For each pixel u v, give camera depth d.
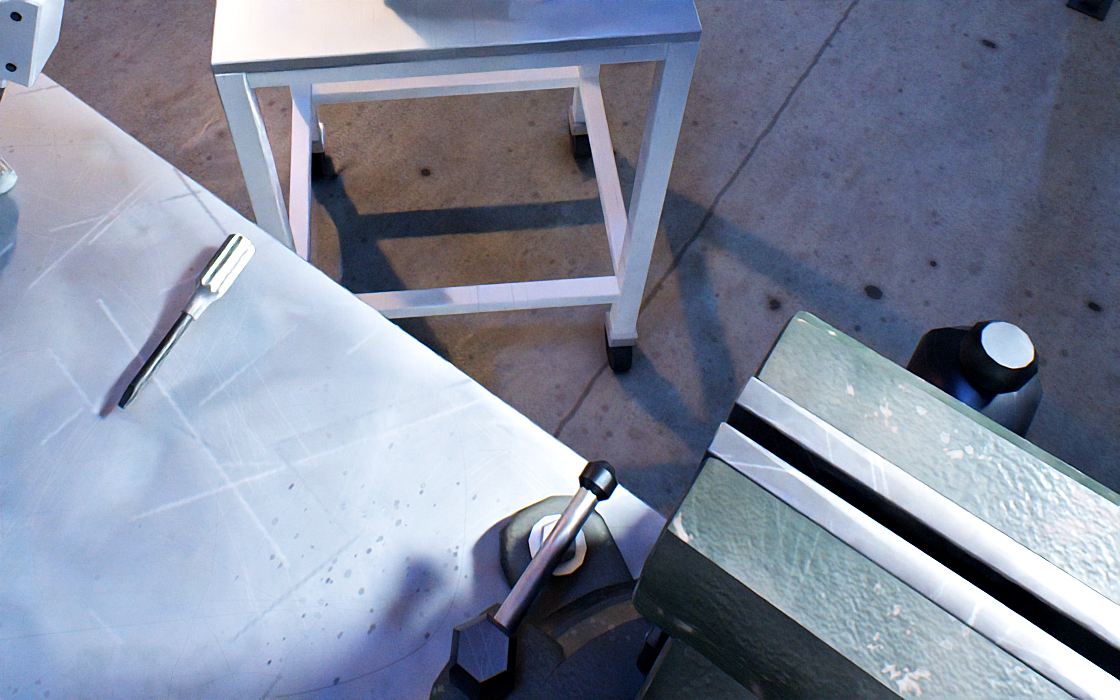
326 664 0.542
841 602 0.328
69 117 0.772
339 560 0.573
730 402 1.472
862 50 1.860
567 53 1.007
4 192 0.731
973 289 1.565
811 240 1.627
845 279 1.583
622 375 1.502
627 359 1.464
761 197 1.679
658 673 0.368
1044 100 1.777
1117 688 0.310
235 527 0.586
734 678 0.355
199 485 0.601
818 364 0.376
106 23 1.969
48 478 0.607
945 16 1.903
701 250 1.623
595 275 1.603
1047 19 1.889
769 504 0.347
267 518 0.588
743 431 0.378
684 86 1.052
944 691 0.312
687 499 0.350
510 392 1.493
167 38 1.939
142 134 1.803
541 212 1.676
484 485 0.595
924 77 1.817
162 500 0.597
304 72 1.007
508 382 1.502
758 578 0.333
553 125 1.783
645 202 1.205
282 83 1.017
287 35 1.006
